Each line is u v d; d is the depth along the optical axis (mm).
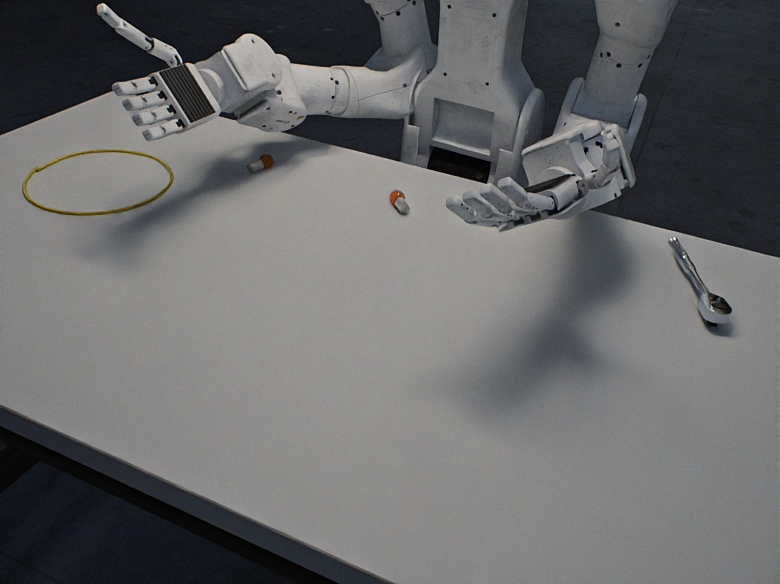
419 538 586
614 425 710
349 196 1076
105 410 681
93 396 695
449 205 692
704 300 857
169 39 4338
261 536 597
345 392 723
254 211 1019
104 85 3623
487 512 612
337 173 1139
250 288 862
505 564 571
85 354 744
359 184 1112
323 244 957
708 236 2726
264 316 818
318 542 577
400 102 1213
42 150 1137
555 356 793
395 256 944
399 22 1212
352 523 594
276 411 695
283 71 1095
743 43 5182
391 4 1193
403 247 965
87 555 1440
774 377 789
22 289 830
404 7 1199
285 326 806
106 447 643
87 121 1243
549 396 739
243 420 682
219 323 802
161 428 667
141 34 904
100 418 672
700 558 588
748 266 984
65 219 966
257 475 629
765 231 2791
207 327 795
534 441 685
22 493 1552
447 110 1227
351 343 788
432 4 5537
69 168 1091
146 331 782
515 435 689
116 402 690
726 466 674
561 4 5836
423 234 997
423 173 1160
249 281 874
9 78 3615
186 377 726
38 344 752
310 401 709
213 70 977
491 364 775
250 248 937
